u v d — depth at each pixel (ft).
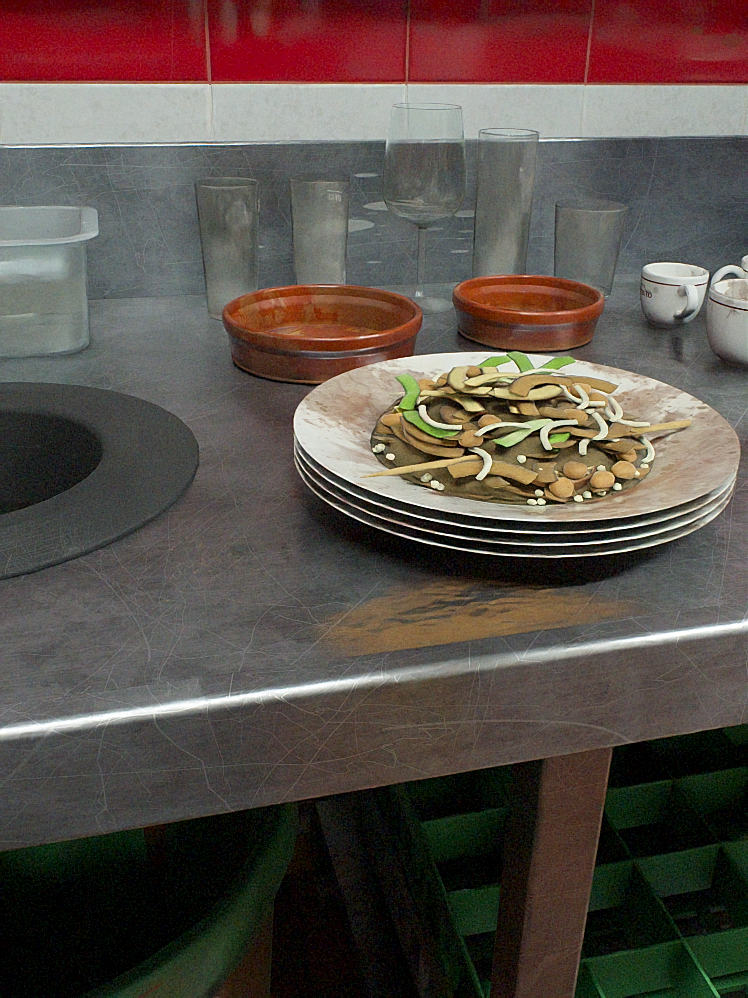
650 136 3.588
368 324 2.981
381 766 1.436
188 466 2.084
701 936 2.949
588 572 1.751
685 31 3.487
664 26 3.461
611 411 2.182
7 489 2.444
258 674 1.368
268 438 2.268
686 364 2.805
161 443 2.161
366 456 1.932
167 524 1.884
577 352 2.886
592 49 3.433
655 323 3.140
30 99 3.056
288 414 2.404
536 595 1.672
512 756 1.495
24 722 1.269
